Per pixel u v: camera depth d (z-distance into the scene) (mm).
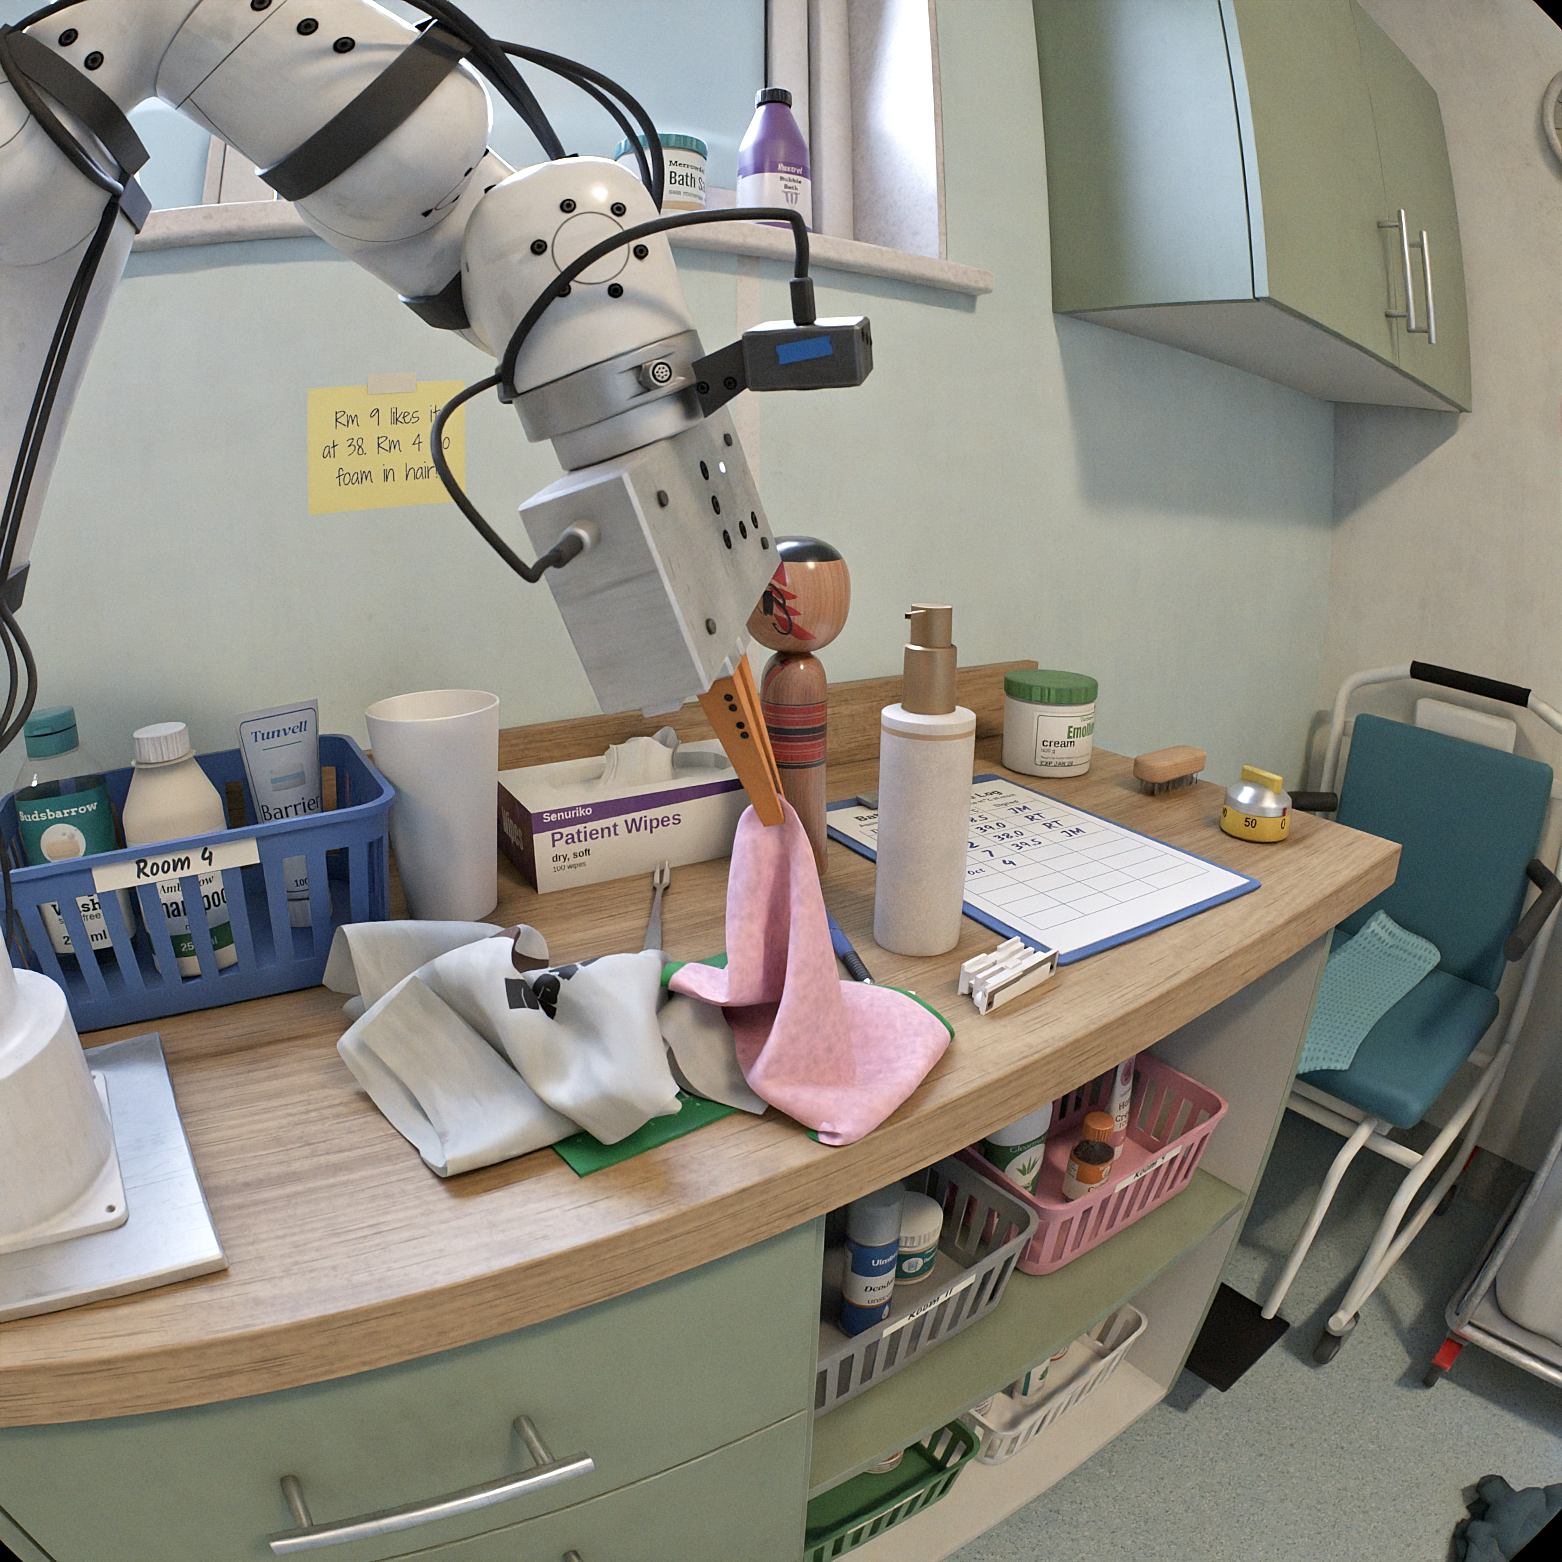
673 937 608
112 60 207
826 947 437
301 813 583
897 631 1008
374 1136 397
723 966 567
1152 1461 971
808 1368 492
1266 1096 861
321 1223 335
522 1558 414
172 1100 386
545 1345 382
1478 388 1189
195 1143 371
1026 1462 906
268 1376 276
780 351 322
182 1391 256
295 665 693
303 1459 323
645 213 313
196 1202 321
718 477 394
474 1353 362
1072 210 956
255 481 639
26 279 282
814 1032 426
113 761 624
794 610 629
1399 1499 775
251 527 646
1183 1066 955
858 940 604
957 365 968
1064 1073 488
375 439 682
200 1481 293
